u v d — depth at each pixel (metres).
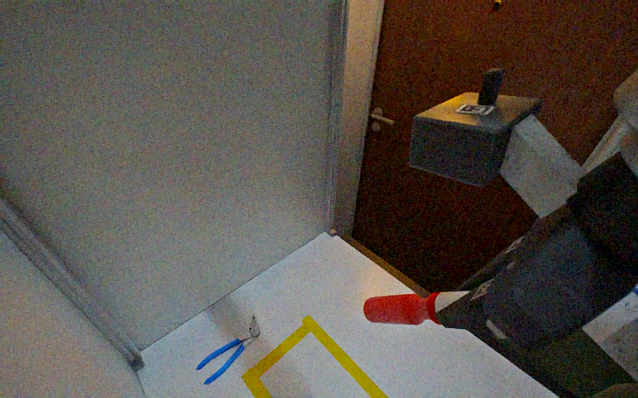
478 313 0.168
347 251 0.846
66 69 0.322
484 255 1.266
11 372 0.212
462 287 0.245
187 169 0.482
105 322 0.491
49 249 0.390
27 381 0.225
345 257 0.827
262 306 0.696
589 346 0.921
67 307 0.403
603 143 0.809
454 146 0.146
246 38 0.445
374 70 1.263
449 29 0.987
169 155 0.449
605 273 0.118
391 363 0.597
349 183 1.604
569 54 0.798
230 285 0.712
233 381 0.564
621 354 0.272
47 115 0.329
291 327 0.655
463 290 0.245
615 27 0.717
